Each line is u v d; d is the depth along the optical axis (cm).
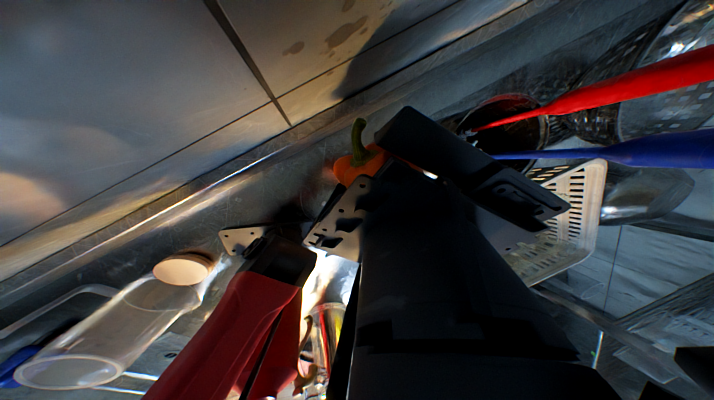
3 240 9.0
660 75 11.1
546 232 49.5
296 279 20.8
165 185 14.0
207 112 7.2
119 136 6.0
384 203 7.3
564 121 35.3
